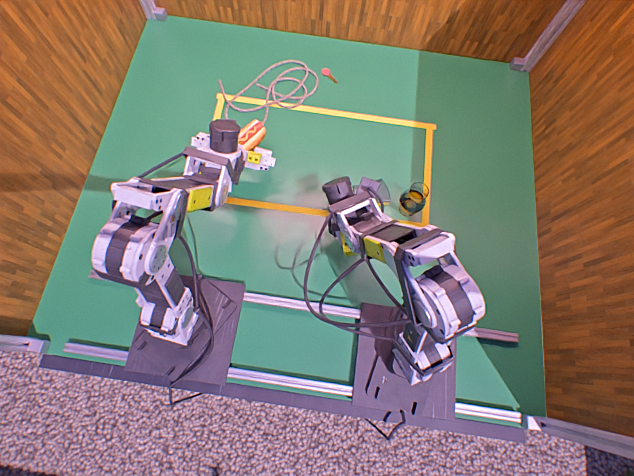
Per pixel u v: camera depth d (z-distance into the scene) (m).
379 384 0.814
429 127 1.072
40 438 1.535
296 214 0.974
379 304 0.906
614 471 1.563
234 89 1.093
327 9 1.074
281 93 1.093
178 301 0.654
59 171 0.883
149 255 0.501
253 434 1.564
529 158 1.050
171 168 1.004
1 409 1.564
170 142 1.030
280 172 1.011
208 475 1.512
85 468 1.506
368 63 1.139
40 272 0.871
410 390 0.812
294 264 0.931
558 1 0.956
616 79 0.778
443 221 0.980
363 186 0.825
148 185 0.569
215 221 0.960
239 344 0.866
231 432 1.564
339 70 1.127
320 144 1.043
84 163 0.969
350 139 1.051
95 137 0.999
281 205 0.980
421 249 0.489
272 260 0.932
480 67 1.147
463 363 0.868
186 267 0.920
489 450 1.573
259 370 0.849
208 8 1.129
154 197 0.486
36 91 0.782
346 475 1.527
